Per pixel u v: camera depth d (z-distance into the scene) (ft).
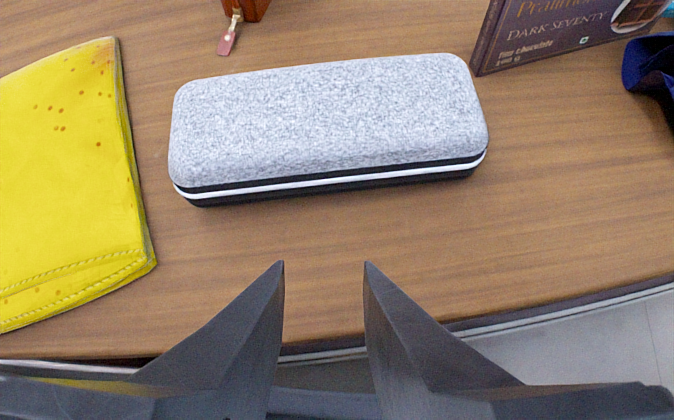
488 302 0.768
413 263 0.796
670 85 0.748
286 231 0.822
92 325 0.766
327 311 0.771
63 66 0.924
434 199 0.836
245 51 0.964
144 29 1.002
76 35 1.011
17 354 0.746
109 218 0.805
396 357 0.290
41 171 0.829
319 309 0.773
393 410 0.302
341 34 0.973
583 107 0.900
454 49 0.954
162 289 0.789
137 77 0.952
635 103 0.903
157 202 0.848
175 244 0.818
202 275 0.797
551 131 0.881
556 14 0.790
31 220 0.802
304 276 0.793
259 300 0.328
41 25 1.035
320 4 1.006
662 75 0.797
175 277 0.797
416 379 0.251
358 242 0.812
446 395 0.207
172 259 0.808
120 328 0.764
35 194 0.817
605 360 3.429
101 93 0.883
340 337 0.780
